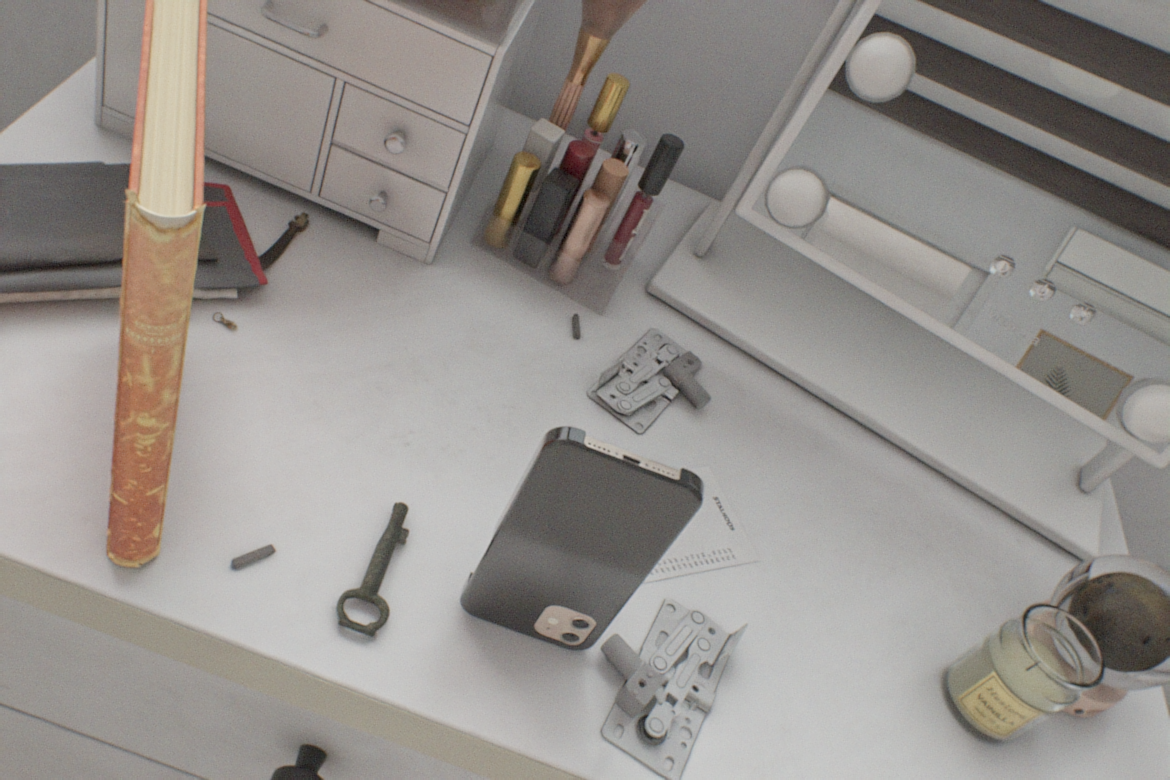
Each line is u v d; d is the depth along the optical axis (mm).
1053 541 726
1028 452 769
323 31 592
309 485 551
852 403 737
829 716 566
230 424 560
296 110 640
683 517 447
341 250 681
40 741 625
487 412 629
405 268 690
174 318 372
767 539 638
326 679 485
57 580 474
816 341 771
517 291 714
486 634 528
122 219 605
